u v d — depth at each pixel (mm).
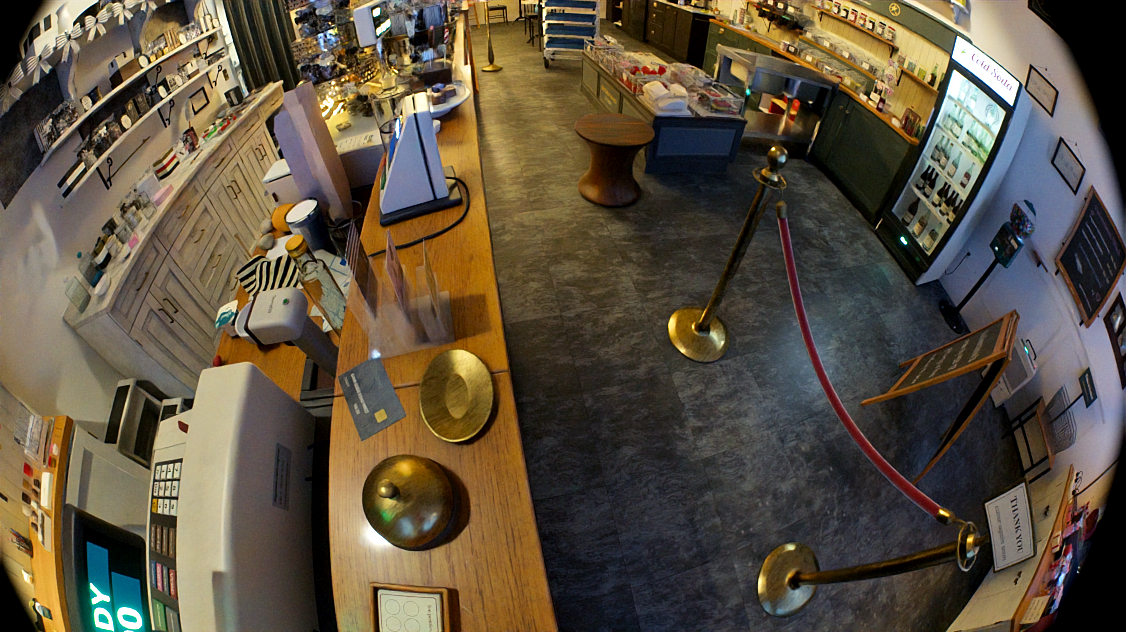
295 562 277
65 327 661
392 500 250
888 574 523
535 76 3895
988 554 643
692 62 4265
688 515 1220
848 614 836
